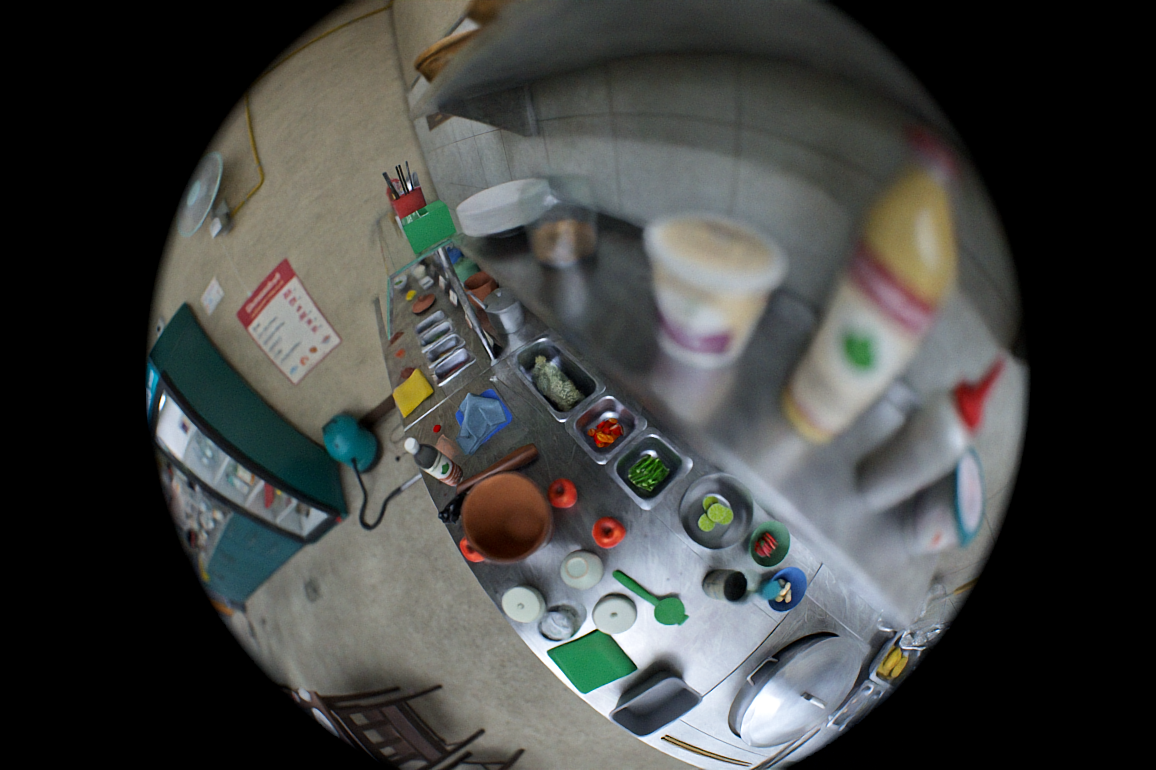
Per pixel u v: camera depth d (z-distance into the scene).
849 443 0.193
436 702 0.602
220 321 0.560
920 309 0.074
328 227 0.967
